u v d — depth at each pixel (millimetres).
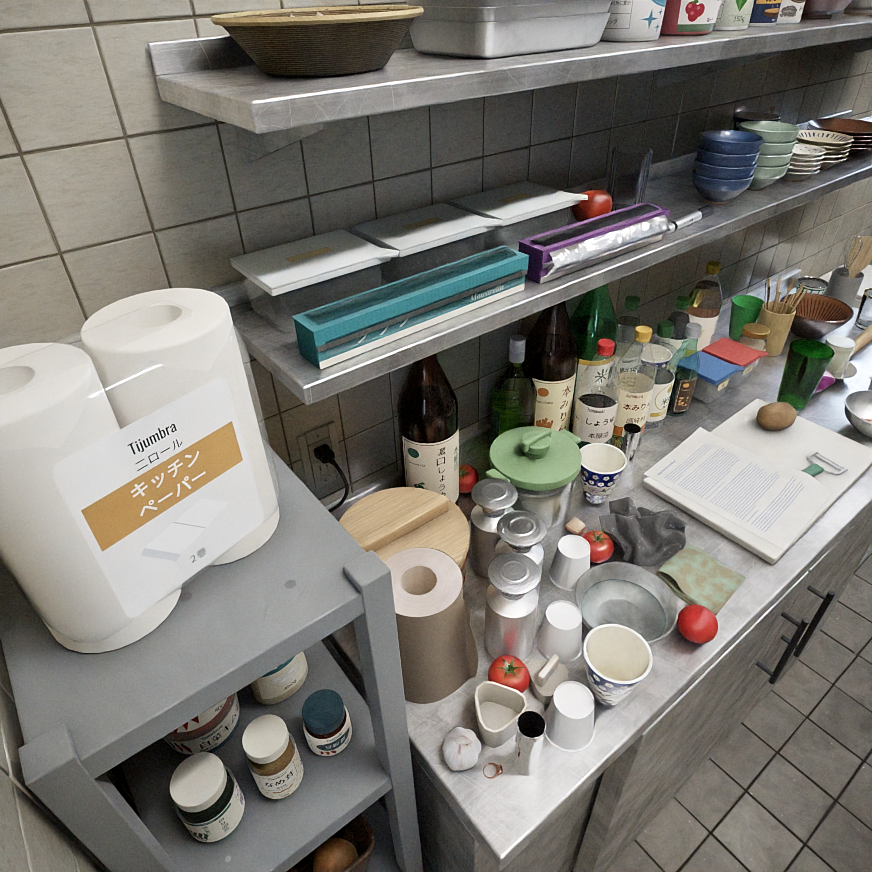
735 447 1270
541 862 1058
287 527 607
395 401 1095
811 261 1954
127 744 450
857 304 1846
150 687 472
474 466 1275
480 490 971
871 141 1294
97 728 447
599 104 1060
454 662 832
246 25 529
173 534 490
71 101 611
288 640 508
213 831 683
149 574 485
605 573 993
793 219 1733
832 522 1119
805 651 1850
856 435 1322
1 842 356
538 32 672
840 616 1945
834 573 1309
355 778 760
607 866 1289
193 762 685
